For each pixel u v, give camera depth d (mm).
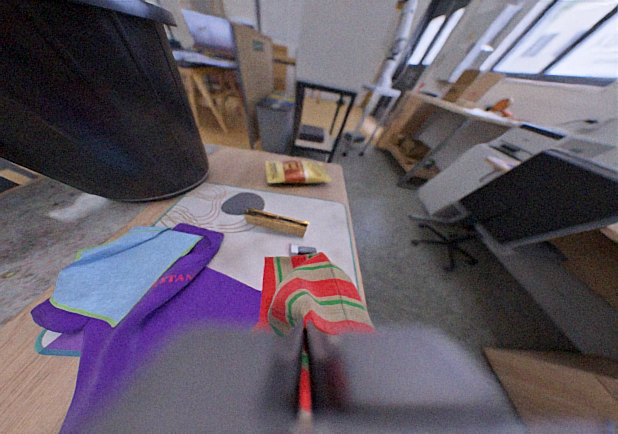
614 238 493
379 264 1039
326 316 147
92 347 145
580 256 835
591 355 789
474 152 1194
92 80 135
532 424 584
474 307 934
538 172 629
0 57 105
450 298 950
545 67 1266
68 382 134
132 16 138
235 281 206
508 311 951
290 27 1737
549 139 865
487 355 738
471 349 777
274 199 337
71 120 145
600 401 476
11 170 1099
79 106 141
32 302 166
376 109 4392
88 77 133
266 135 1715
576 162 554
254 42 1351
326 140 1934
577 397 511
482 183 1103
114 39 133
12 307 160
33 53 110
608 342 790
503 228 715
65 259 198
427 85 2451
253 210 257
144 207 272
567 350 847
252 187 358
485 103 1569
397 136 2198
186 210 279
